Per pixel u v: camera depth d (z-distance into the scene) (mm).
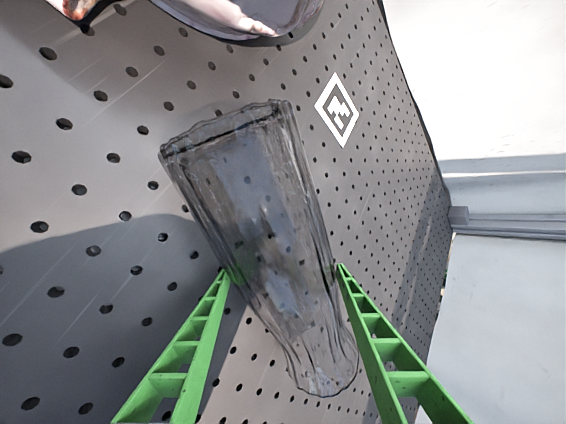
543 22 245
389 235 328
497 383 368
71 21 105
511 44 271
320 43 221
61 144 104
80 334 109
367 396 294
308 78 211
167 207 134
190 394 78
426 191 428
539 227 423
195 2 108
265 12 120
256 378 178
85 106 109
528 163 381
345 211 254
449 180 492
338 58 241
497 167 414
